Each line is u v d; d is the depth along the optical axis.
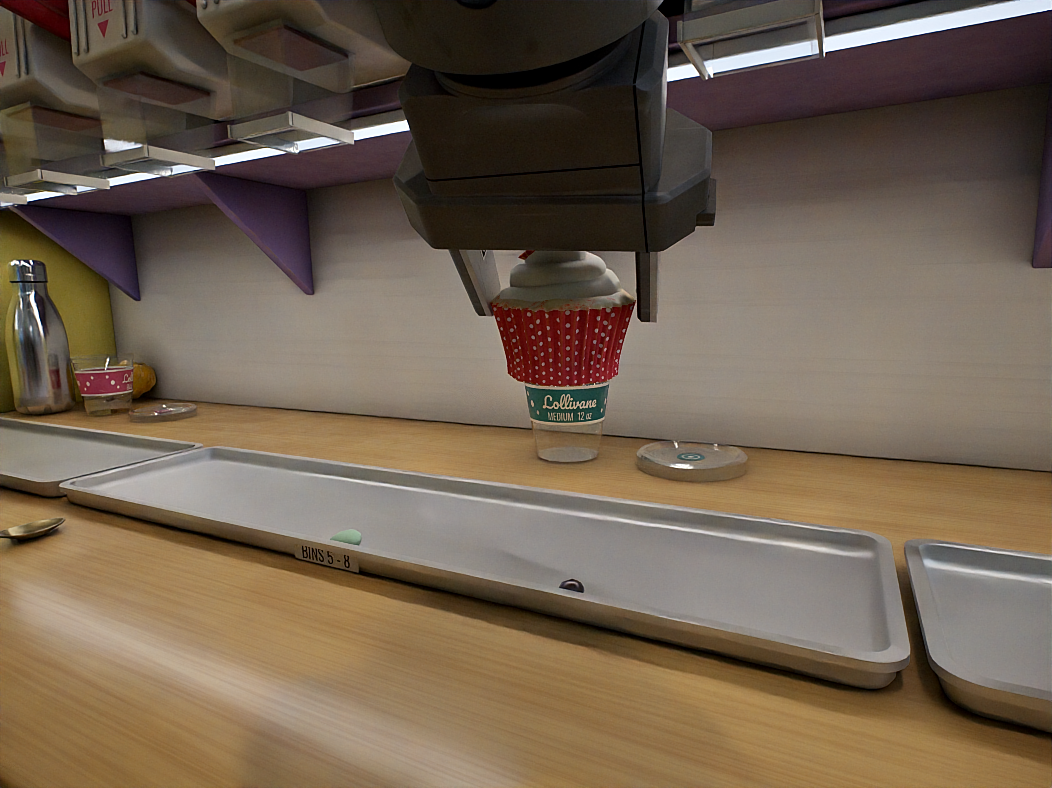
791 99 0.493
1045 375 0.495
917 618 0.284
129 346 1.066
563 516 0.418
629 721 0.220
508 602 0.302
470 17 0.152
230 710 0.231
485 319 0.729
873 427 0.557
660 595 0.304
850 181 0.538
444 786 0.192
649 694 0.235
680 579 0.321
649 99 0.183
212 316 0.954
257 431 0.750
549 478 0.522
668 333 0.631
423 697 0.236
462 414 0.764
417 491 0.482
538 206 0.218
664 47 0.191
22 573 0.358
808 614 0.282
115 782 0.197
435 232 0.238
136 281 1.025
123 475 0.526
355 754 0.207
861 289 0.546
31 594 0.331
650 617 0.263
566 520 0.410
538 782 0.193
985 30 0.370
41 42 0.489
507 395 0.730
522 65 0.160
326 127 0.400
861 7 0.336
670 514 0.394
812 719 0.219
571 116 0.189
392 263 0.780
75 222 0.940
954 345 0.520
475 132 0.201
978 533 0.381
